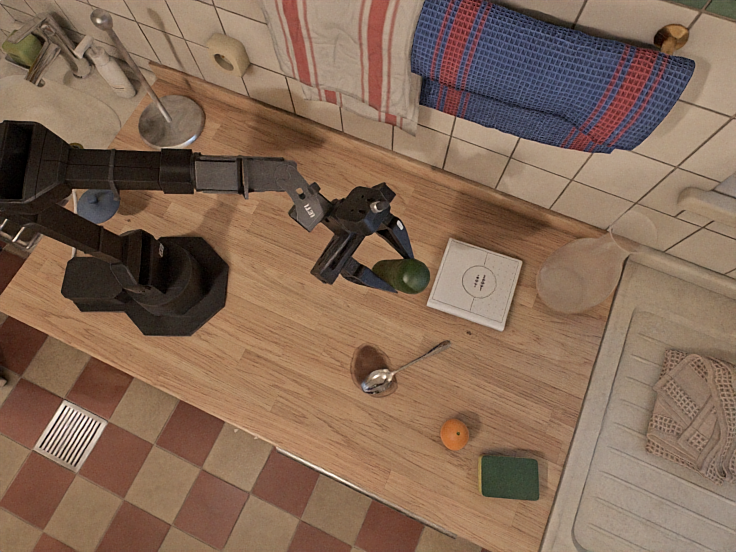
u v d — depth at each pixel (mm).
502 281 886
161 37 929
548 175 809
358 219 490
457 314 870
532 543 764
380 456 809
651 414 838
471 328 878
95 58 990
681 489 801
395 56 580
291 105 952
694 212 707
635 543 776
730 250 786
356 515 1593
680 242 823
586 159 735
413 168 956
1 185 478
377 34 560
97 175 507
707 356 872
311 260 925
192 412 1707
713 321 877
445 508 782
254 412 835
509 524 773
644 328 890
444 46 532
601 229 889
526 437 816
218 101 1048
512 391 841
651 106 496
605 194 792
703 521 785
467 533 770
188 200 971
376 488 793
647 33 518
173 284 826
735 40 487
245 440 1674
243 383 851
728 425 791
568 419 824
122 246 729
